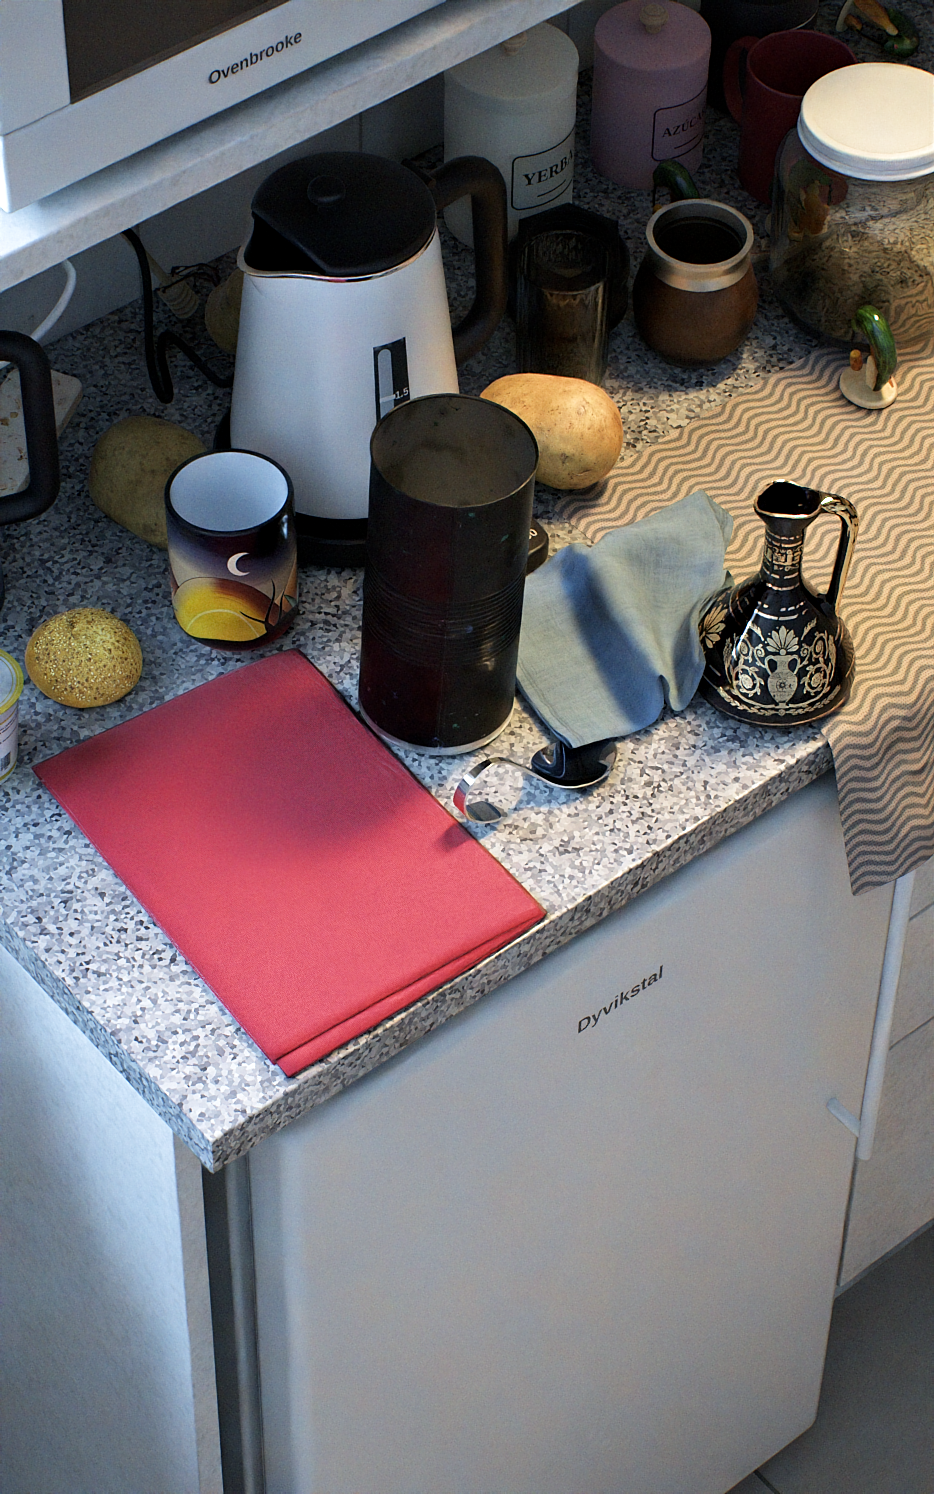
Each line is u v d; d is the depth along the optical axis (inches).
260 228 88.48
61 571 90.36
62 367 95.73
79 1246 89.33
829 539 91.40
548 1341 96.02
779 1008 93.79
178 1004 80.78
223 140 74.20
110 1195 85.49
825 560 90.83
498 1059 85.14
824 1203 103.16
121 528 91.46
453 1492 97.49
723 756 86.21
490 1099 86.02
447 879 83.14
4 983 84.62
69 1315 92.75
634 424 94.40
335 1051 79.90
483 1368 94.29
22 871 83.46
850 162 92.16
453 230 99.54
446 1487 97.00
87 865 83.61
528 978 84.49
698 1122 94.46
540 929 82.50
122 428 90.19
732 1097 94.98
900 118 93.12
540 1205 91.05
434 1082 83.70
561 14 103.06
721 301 93.76
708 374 95.81
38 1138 87.99
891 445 93.88
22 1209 91.80
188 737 86.10
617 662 87.67
